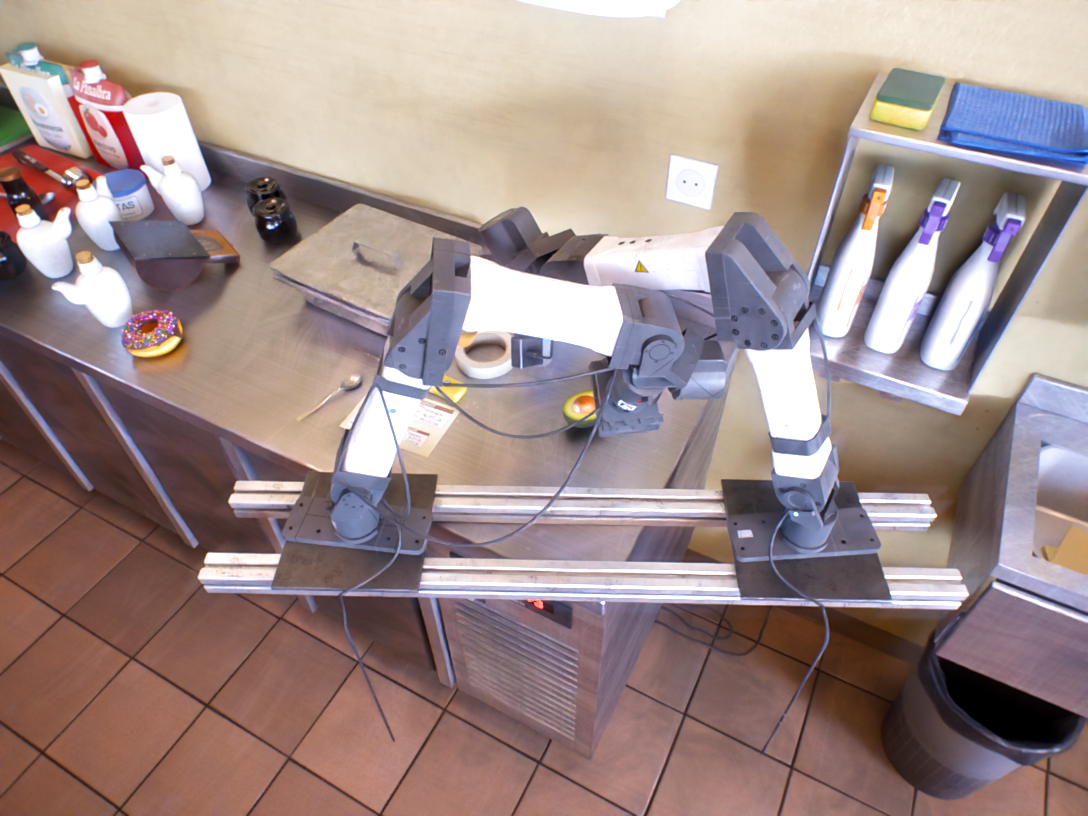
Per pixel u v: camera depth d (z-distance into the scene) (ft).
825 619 3.029
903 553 5.218
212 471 4.808
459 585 3.221
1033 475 3.655
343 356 4.432
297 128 5.319
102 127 5.637
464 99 4.474
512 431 4.006
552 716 4.777
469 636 4.554
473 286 2.371
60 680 5.902
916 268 3.397
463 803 5.266
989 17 3.002
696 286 2.665
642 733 5.598
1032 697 4.815
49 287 4.921
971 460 4.439
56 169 5.927
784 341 2.587
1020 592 3.331
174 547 6.769
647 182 4.249
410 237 4.827
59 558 6.692
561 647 4.011
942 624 3.836
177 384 4.271
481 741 5.563
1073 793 5.292
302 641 6.126
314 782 5.370
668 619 6.246
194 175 5.661
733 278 2.487
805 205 3.890
